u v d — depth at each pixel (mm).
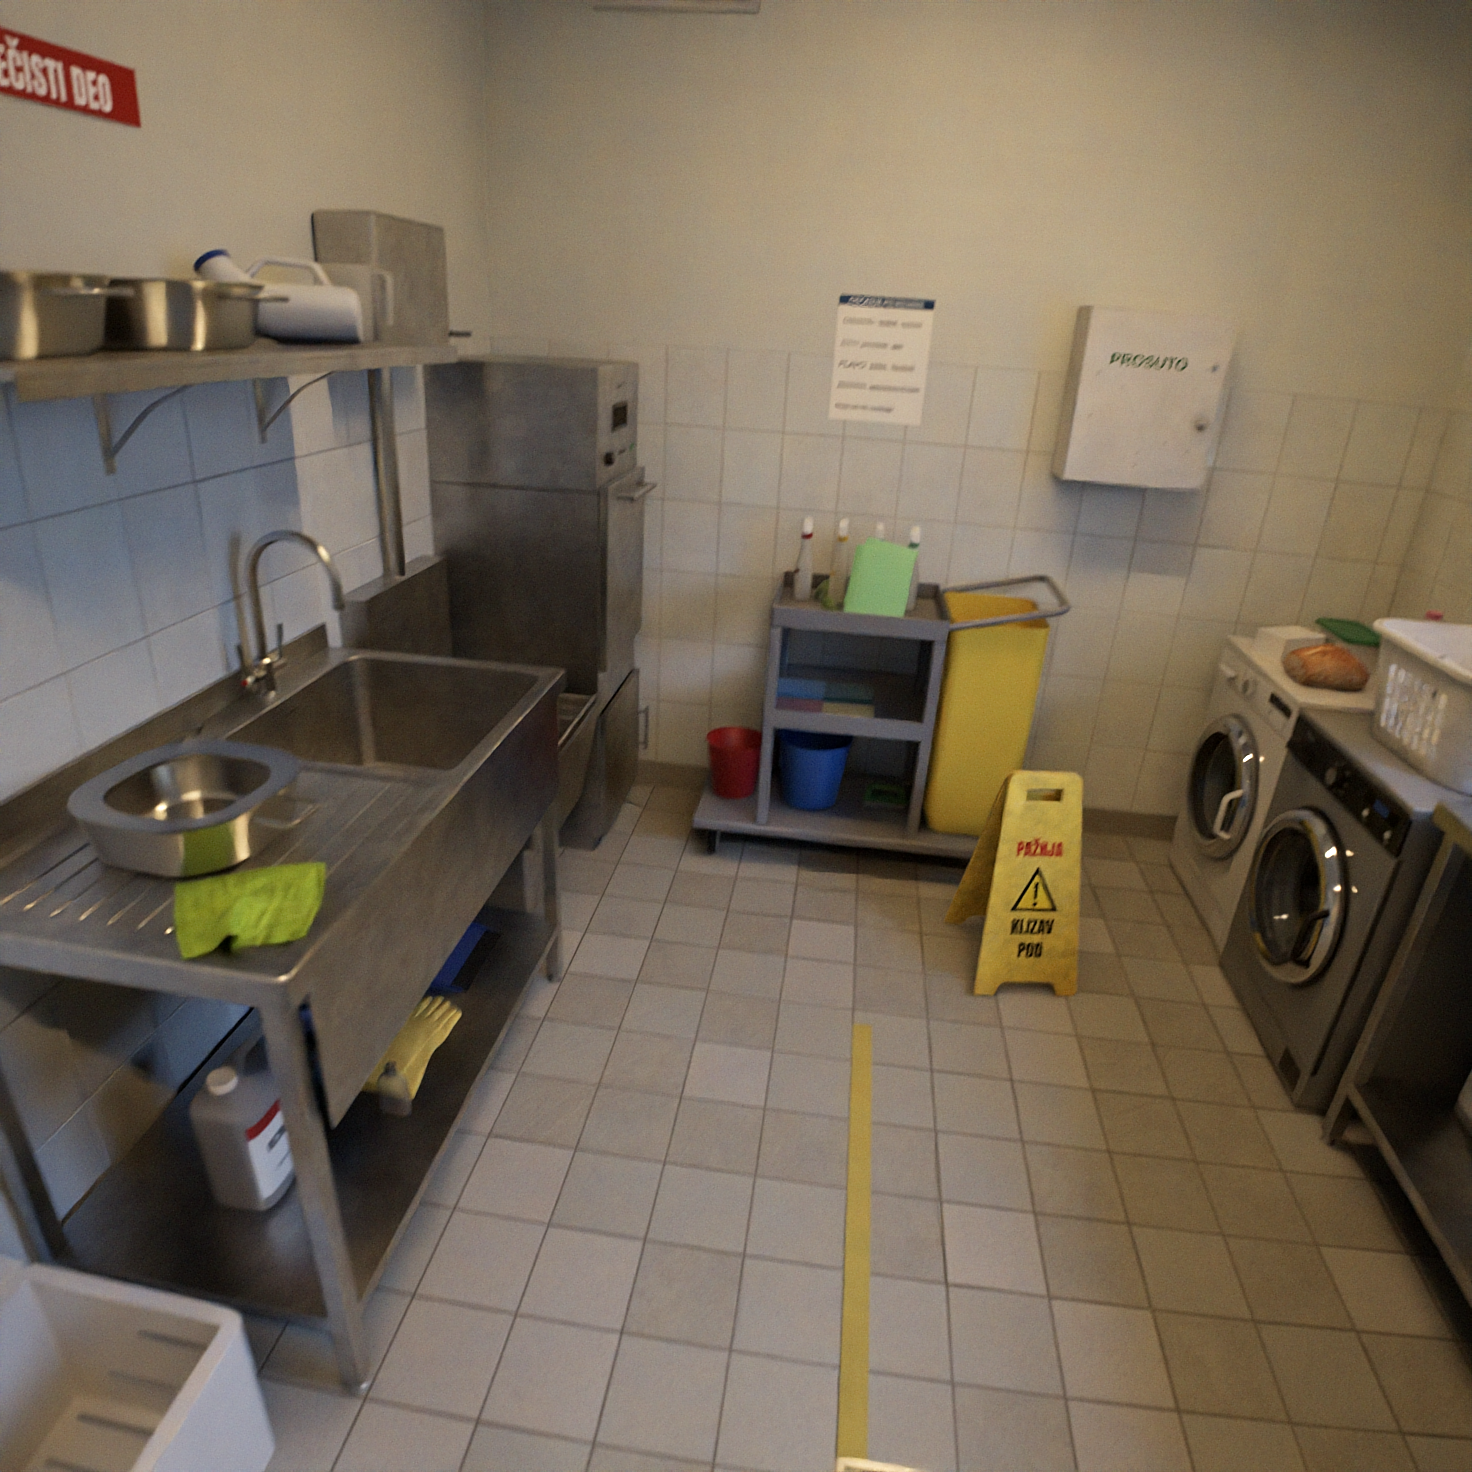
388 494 2456
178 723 1784
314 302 1615
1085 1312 1759
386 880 1412
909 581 2927
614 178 2880
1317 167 2620
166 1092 1860
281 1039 1217
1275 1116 2248
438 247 2344
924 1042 2443
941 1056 2398
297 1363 1581
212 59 1658
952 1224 1933
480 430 2703
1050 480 3071
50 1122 1554
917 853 3337
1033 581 3125
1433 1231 1730
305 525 2165
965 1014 2553
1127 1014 2584
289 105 1904
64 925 1240
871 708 3122
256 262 1628
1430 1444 1529
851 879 3156
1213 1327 1735
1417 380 2805
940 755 3009
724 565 3327
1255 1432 1552
